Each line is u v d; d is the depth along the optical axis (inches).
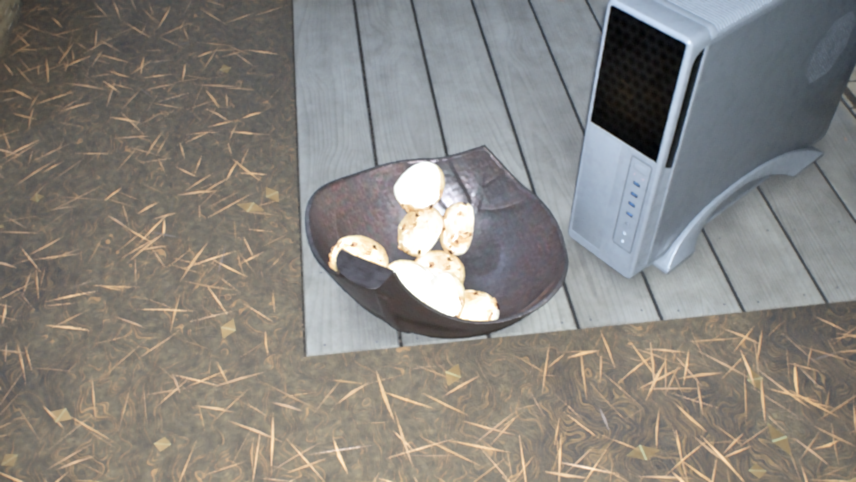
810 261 59.57
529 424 50.01
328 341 54.22
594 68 75.90
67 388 51.41
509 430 49.72
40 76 74.13
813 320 55.75
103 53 76.71
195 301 56.35
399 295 47.26
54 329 54.56
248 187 64.27
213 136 68.50
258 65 75.58
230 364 52.80
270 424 49.82
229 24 80.29
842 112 71.79
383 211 59.20
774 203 63.73
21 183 64.33
